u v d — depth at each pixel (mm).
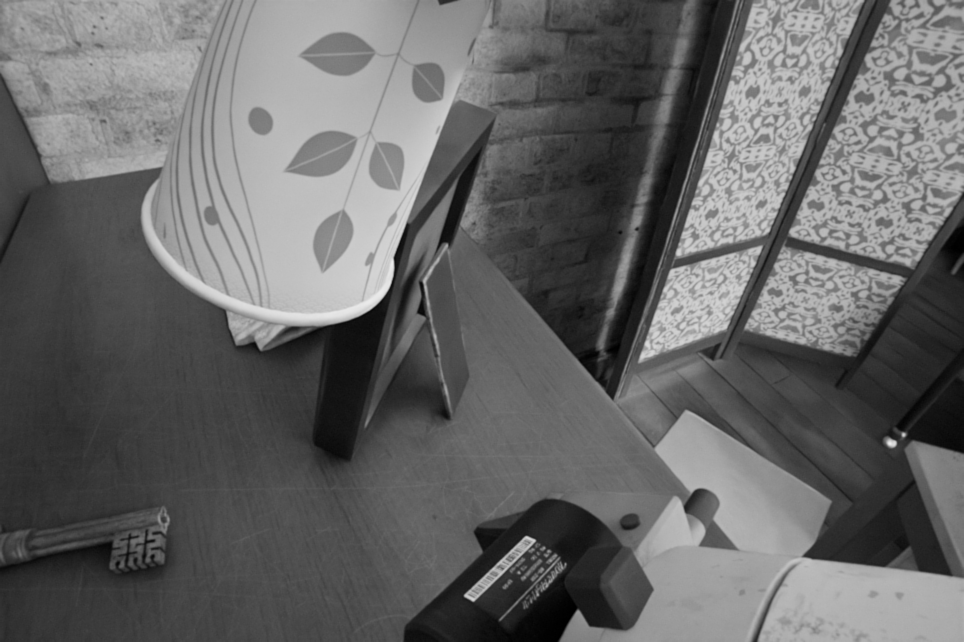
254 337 456
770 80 1202
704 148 1227
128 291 502
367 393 325
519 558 127
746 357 1989
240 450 373
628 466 391
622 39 1079
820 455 1629
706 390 1834
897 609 74
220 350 450
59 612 273
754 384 1874
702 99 717
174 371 426
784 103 1276
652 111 1237
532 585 120
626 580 96
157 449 365
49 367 415
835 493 1515
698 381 1867
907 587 78
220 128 115
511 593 118
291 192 121
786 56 1177
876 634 71
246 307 135
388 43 107
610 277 1547
